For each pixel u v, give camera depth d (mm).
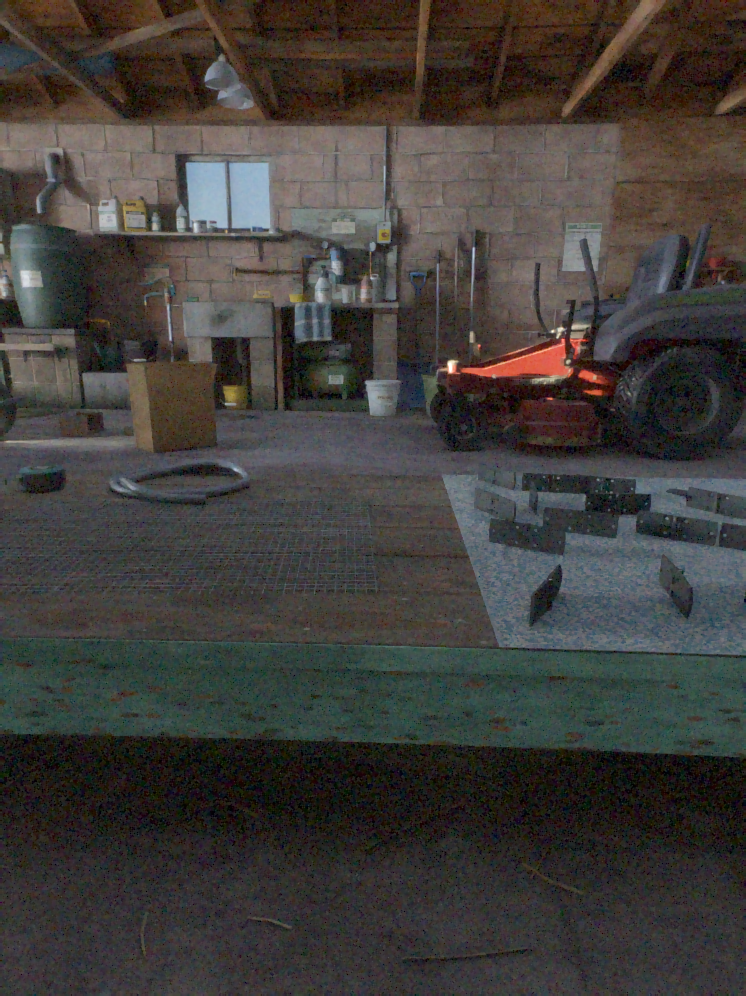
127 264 5672
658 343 3584
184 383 3477
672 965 669
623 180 5303
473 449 3647
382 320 5203
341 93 5202
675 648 650
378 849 807
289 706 679
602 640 664
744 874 781
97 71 4773
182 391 3478
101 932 698
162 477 1406
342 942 686
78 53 4444
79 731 696
